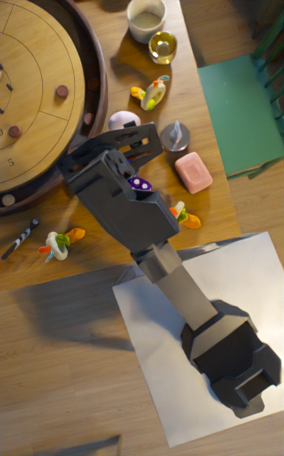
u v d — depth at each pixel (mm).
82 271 672
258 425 1321
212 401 750
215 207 665
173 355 764
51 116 675
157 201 276
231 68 977
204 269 774
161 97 671
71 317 1402
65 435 1365
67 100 676
